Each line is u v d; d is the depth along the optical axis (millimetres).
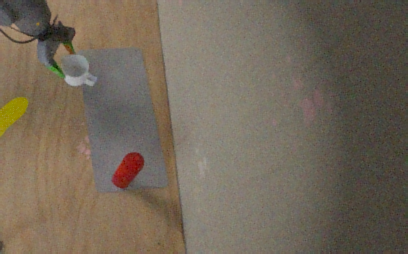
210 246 871
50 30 1005
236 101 761
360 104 461
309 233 547
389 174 421
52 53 1039
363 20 459
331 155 507
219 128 834
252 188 698
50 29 990
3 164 1078
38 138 1112
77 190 1061
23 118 1133
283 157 609
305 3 562
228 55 798
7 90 1164
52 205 1042
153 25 1281
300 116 570
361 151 459
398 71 412
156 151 1111
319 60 532
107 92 1175
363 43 458
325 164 517
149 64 1224
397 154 412
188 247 1003
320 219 525
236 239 754
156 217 1045
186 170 1025
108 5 1302
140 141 1120
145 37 1262
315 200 535
